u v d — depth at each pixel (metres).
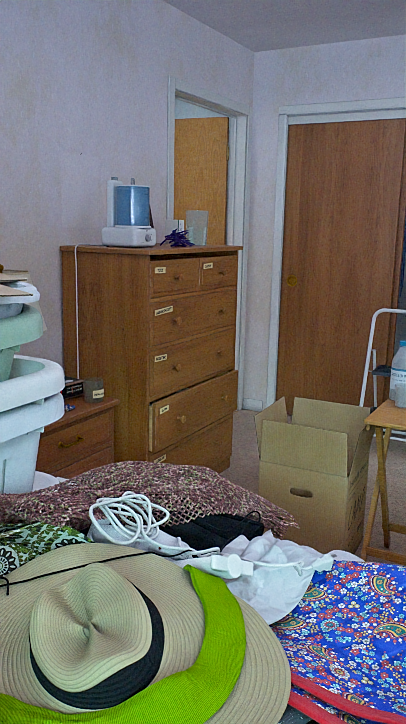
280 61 4.170
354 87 3.972
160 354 2.797
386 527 2.642
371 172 4.021
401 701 0.825
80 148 2.894
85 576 0.847
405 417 2.336
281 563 1.100
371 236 4.088
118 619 0.774
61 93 2.749
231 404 3.413
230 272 3.282
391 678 0.877
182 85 3.525
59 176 2.799
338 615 1.018
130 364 2.765
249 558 1.102
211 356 3.213
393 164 3.948
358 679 0.875
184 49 3.524
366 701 0.823
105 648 0.710
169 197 3.547
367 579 1.072
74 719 0.672
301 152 4.217
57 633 0.769
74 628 0.785
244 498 1.379
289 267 4.395
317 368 4.421
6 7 2.441
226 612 0.871
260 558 1.120
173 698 0.673
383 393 4.239
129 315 2.723
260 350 4.598
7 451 1.150
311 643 0.953
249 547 1.140
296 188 4.275
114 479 1.298
